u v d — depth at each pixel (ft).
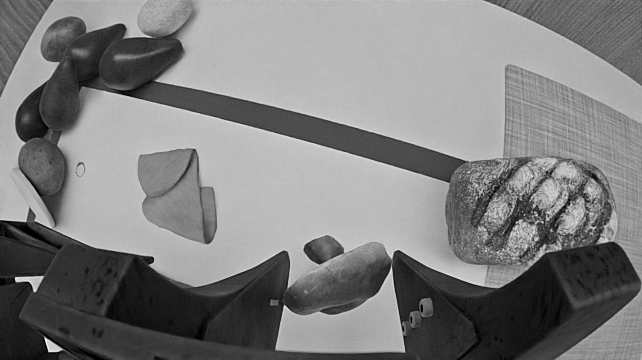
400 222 0.921
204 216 0.957
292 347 0.863
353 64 1.046
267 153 1.000
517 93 0.972
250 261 0.930
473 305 0.191
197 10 1.172
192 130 1.042
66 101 0.979
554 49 1.009
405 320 0.379
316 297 0.378
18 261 0.215
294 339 0.869
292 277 0.911
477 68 1.010
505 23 1.048
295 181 0.973
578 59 0.992
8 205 1.073
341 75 1.039
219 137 1.026
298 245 0.930
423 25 1.064
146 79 1.047
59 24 1.016
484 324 0.171
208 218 0.955
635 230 0.808
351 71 1.040
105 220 1.000
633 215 0.822
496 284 0.845
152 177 0.986
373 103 1.008
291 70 1.059
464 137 0.960
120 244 0.975
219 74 1.082
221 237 0.953
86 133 1.094
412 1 1.094
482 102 0.981
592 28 0.873
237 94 1.056
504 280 0.844
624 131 0.899
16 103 1.223
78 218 1.013
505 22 1.049
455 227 0.685
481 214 0.639
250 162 0.998
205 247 0.950
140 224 0.984
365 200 0.944
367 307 0.874
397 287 0.433
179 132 1.045
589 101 0.941
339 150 0.982
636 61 0.846
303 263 0.918
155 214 0.947
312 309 0.400
